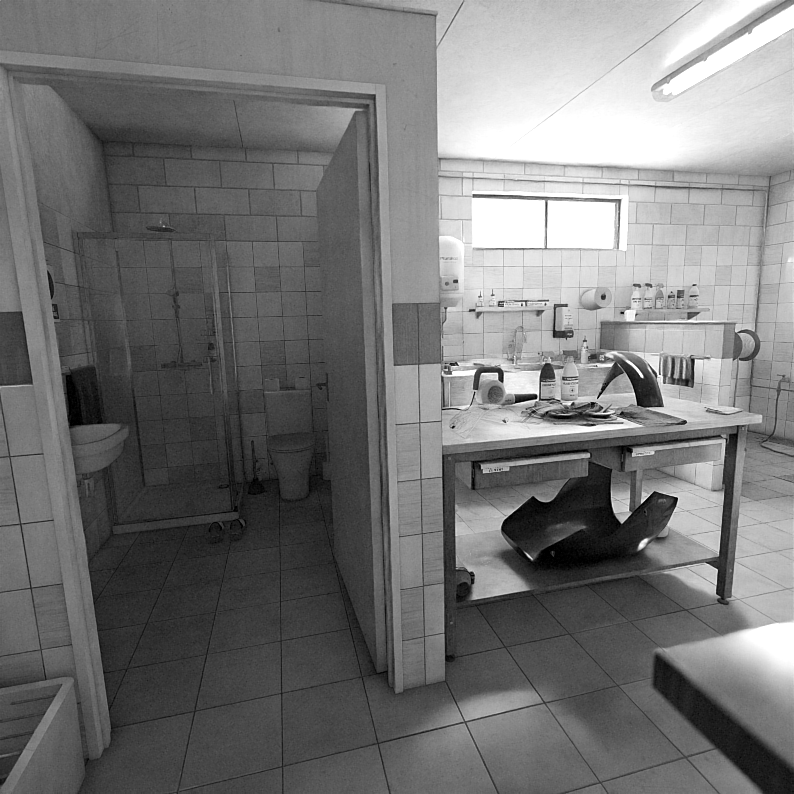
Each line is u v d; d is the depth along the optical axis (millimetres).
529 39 2352
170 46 1281
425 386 1594
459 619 2147
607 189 4488
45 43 1215
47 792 1224
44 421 1331
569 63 2588
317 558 2737
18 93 1254
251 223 3787
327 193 2101
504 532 2387
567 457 1847
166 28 1273
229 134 3423
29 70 1229
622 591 2327
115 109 2978
